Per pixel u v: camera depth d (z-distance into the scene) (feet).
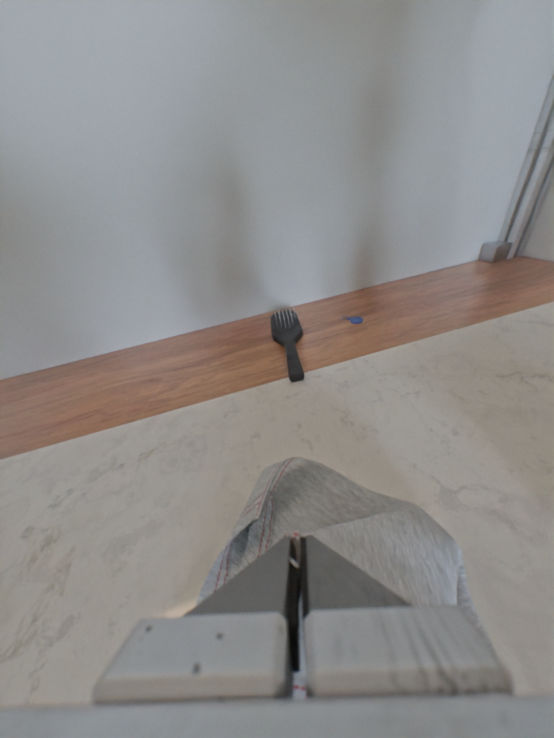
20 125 1.003
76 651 0.508
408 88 1.245
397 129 1.328
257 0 0.977
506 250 1.799
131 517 0.714
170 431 0.962
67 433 1.049
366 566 0.433
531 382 0.885
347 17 1.061
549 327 1.119
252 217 1.388
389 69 1.187
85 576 0.613
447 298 1.498
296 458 0.694
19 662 0.508
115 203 1.209
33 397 1.316
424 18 1.121
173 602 0.547
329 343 1.298
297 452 0.802
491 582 0.497
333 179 1.383
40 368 1.557
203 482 0.768
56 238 1.227
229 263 1.491
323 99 1.188
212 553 0.611
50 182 1.114
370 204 1.505
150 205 1.247
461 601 0.459
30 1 0.858
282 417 0.932
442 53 1.203
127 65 0.986
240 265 1.513
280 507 0.638
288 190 1.359
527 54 1.289
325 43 1.088
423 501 0.632
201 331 1.654
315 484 0.660
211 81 1.066
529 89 1.378
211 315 1.643
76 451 0.953
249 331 1.547
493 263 1.825
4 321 1.367
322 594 0.173
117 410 1.121
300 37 1.060
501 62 1.280
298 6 1.011
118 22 0.926
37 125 1.014
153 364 1.402
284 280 1.635
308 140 1.260
